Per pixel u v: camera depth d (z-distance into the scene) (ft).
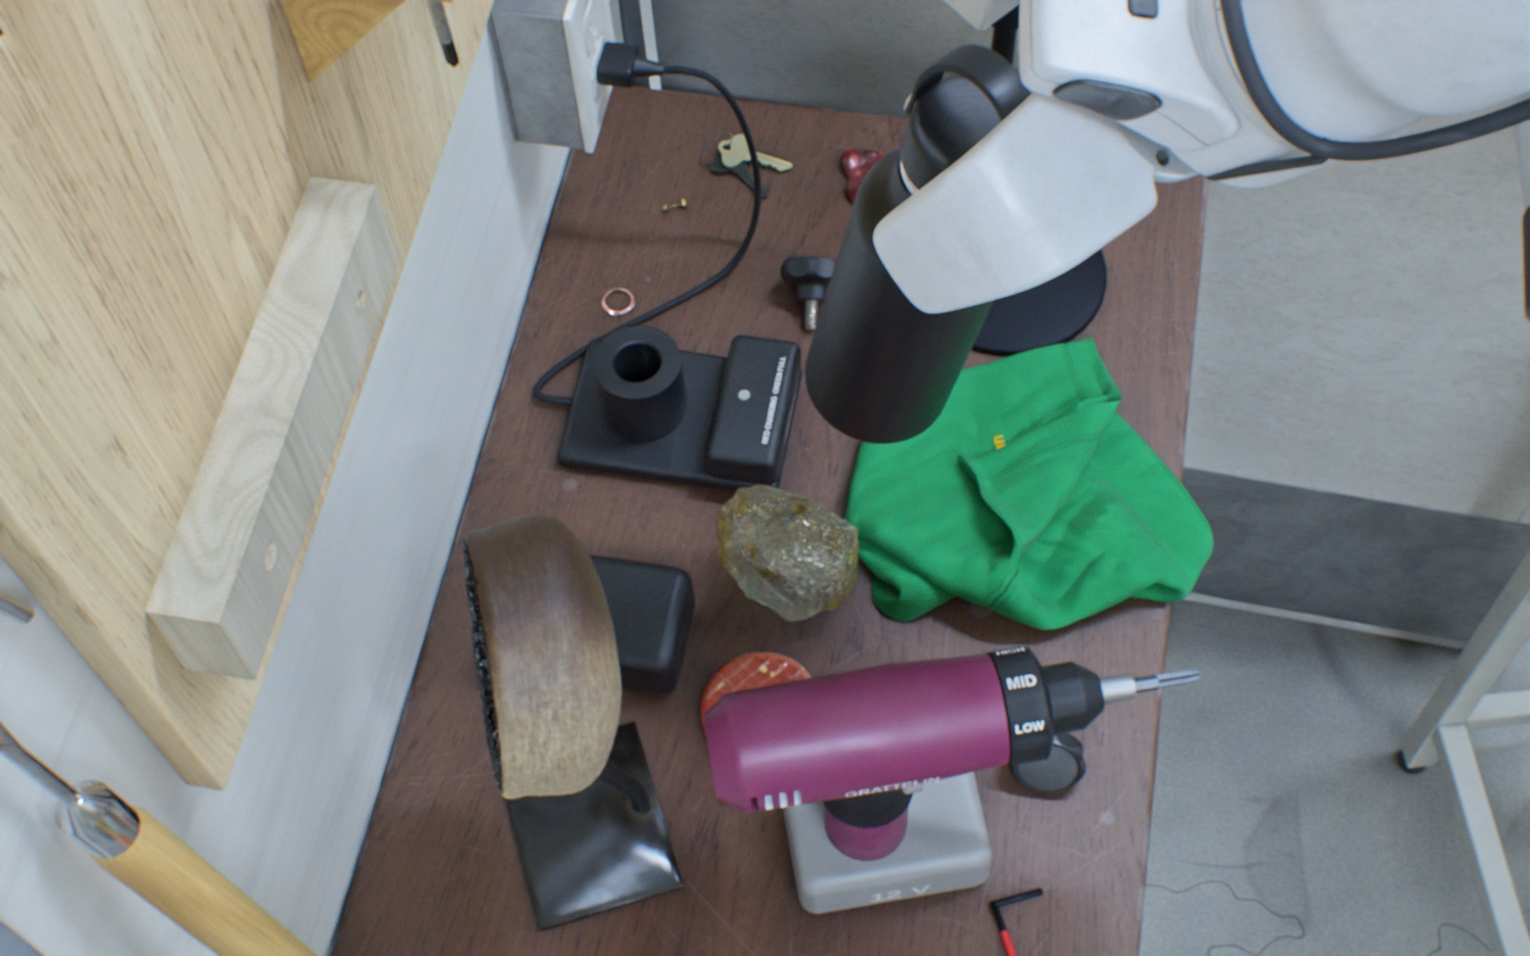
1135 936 3.320
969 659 2.923
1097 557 3.590
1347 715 6.582
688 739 3.531
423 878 3.417
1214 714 6.601
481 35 3.256
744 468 3.690
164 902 2.376
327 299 2.481
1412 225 4.838
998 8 2.154
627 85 3.710
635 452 3.795
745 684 3.555
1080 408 3.762
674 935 3.349
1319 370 5.448
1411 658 6.678
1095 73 1.936
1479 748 6.505
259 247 2.448
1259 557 6.409
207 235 2.288
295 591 2.961
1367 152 1.904
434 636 3.654
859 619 3.640
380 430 3.255
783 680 3.559
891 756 2.850
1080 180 2.125
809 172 4.179
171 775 2.593
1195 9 1.950
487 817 3.470
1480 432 5.533
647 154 4.221
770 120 4.256
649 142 4.237
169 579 2.285
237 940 2.529
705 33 4.804
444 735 3.552
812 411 3.874
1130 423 3.833
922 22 4.602
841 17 4.648
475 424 3.834
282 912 3.113
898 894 3.311
